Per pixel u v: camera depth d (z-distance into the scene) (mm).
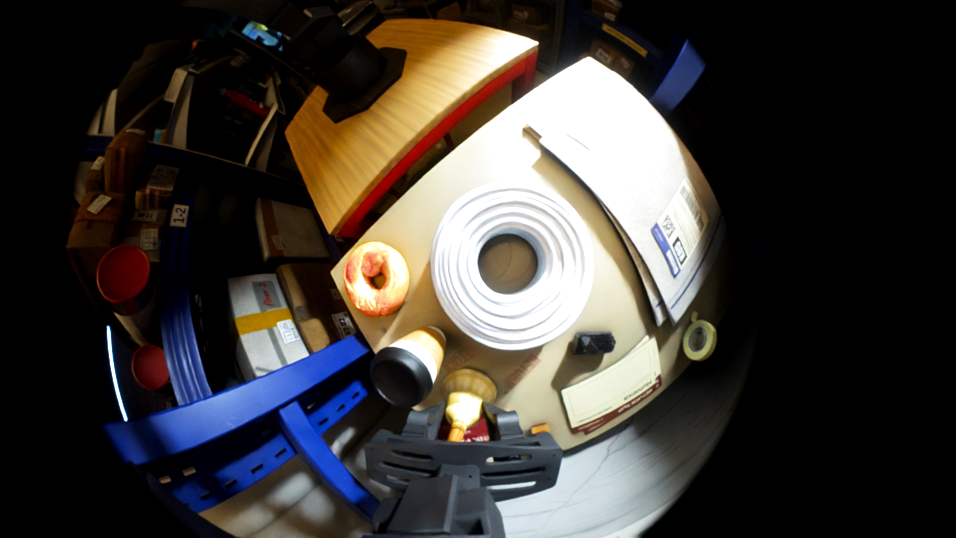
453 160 218
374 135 227
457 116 205
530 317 138
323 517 174
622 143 106
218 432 61
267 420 170
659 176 85
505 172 191
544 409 165
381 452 90
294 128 350
